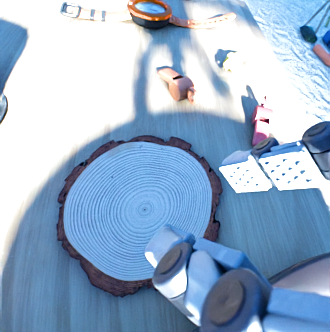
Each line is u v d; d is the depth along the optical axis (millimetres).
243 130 224
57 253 110
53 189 130
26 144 139
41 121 153
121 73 213
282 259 155
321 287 67
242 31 371
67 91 178
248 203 175
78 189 130
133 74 218
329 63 2120
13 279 94
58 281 102
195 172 169
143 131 182
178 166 167
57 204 125
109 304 105
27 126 147
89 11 253
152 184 151
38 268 102
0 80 159
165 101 211
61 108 166
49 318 91
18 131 142
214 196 162
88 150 154
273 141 84
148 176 153
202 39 308
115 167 148
